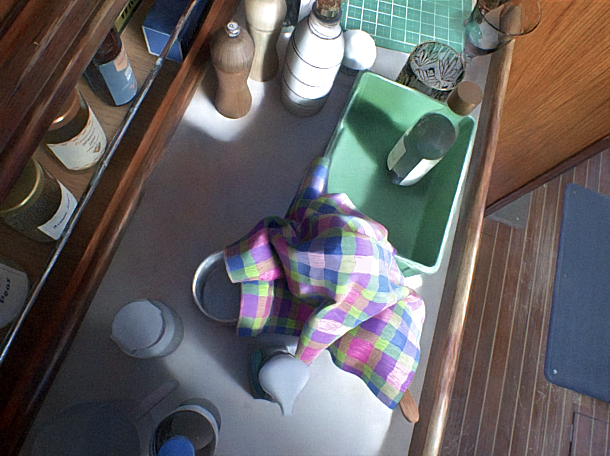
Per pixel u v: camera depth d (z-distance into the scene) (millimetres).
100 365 468
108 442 448
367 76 546
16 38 246
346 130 603
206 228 533
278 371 330
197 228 531
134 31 585
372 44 585
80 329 475
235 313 494
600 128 937
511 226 1647
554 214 1701
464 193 605
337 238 366
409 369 417
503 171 1201
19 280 429
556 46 786
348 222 401
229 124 581
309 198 472
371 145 603
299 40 478
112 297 491
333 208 456
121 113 546
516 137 1053
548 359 1511
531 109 952
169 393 471
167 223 527
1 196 255
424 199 591
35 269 474
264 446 471
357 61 579
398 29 675
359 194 577
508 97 941
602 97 858
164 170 546
